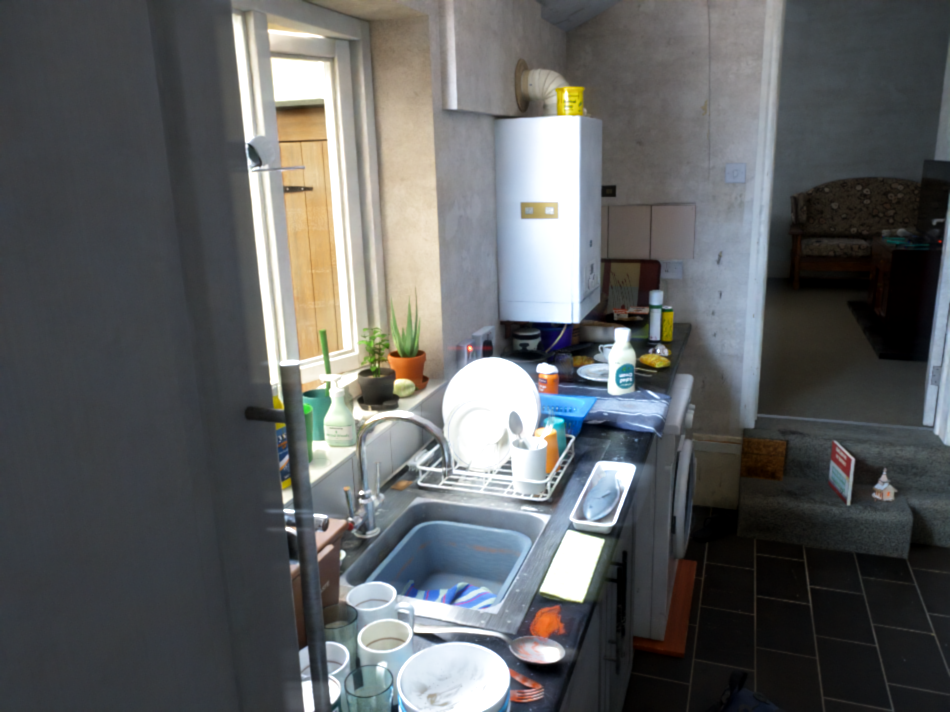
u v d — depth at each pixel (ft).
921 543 10.800
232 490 1.518
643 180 11.404
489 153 8.311
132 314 1.245
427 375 7.492
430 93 6.753
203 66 1.364
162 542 1.342
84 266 1.149
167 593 1.361
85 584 1.186
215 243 1.423
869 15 22.582
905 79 22.676
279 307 5.773
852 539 10.604
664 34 10.791
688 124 10.977
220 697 1.524
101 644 1.224
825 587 9.815
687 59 10.765
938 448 10.773
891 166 23.372
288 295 5.834
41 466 1.098
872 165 23.542
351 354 7.176
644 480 8.206
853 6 22.664
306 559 1.572
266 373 1.601
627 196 11.545
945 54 22.181
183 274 1.381
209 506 1.478
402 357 7.064
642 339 10.790
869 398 12.961
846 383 13.818
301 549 1.568
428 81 6.732
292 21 5.703
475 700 3.493
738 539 11.093
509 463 6.641
